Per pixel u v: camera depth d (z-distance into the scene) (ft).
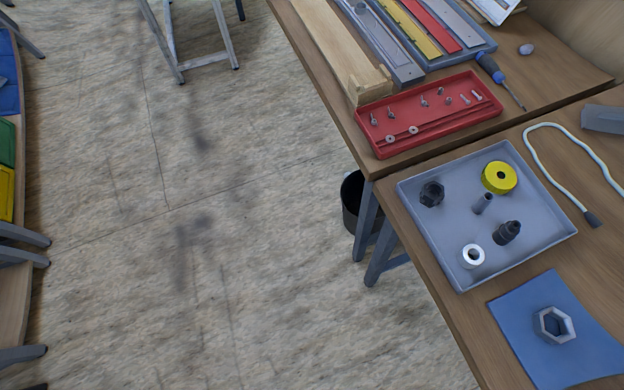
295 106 6.365
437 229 2.154
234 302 4.732
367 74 2.618
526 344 1.799
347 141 2.604
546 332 1.751
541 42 2.959
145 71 7.010
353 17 3.079
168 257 5.079
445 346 4.351
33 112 6.620
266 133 6.096
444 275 2.030
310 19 3.140
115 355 4.442
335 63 2.851
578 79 2.729
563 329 1.801
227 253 5.070
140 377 4.306
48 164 5.999
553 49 2.910
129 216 5.427
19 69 6.372
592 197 2.223
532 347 1.791
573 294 1.935
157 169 5.829
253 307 4.690
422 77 2.718
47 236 5.318
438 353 4.316
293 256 5.004
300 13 3.190
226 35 6.136
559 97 2.648
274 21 7.566
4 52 6.487
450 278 1.972
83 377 4.336
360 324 4.529
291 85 6.618
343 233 5.139
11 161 5.213
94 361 4.416
